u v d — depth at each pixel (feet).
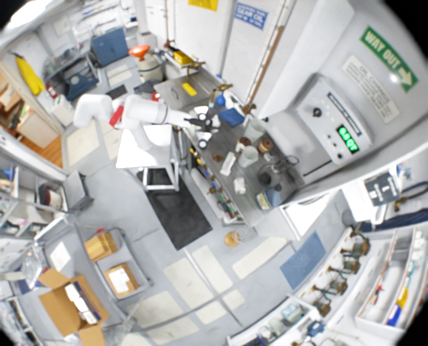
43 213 3.848
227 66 1.809
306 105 1.655
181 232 5.211
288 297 4.552
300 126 2.303
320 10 0.410
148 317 3.970
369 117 1.050
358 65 0.799
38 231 4.023
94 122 6.393
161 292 4.416
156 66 5.487
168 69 6.081
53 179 4.276
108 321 1.825
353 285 3.106
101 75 7.769
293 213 3.112
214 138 3.242
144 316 3.964
